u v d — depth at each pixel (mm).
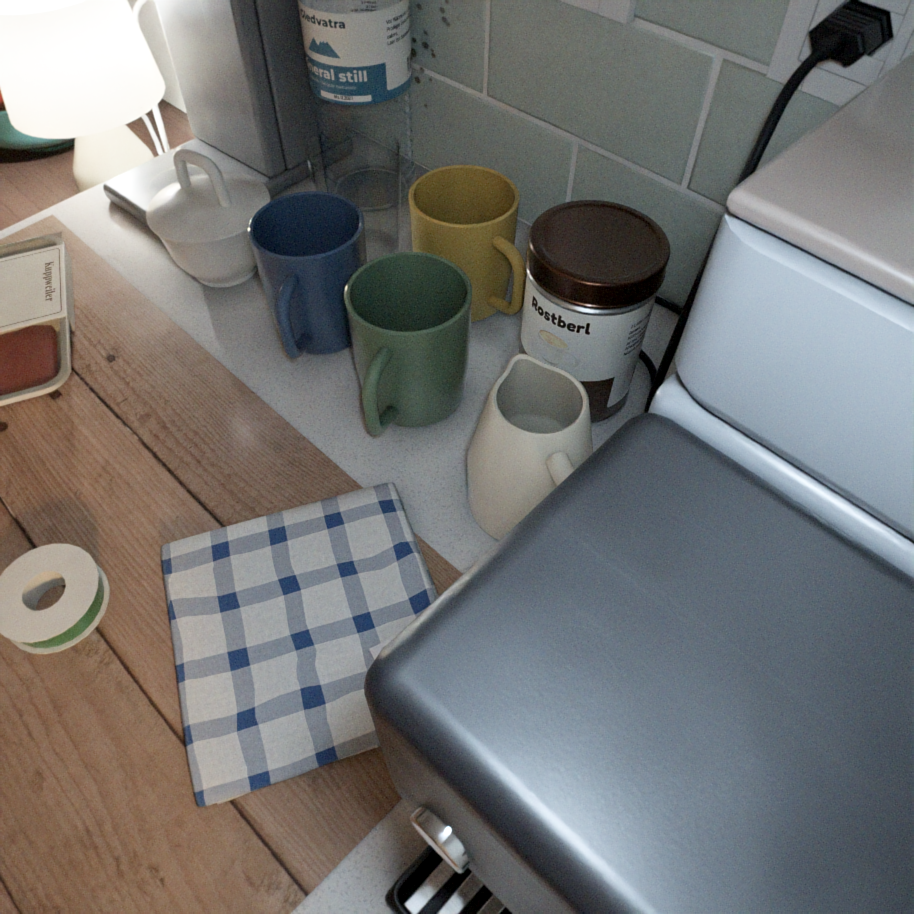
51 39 644
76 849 338
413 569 425
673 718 114
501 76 572
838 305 114
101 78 686
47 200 886
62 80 670
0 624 391
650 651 121
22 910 321
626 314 425
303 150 673
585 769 109
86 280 601
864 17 352
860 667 119
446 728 113
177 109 1028
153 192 654
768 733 112
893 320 108
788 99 338
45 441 494
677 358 152
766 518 137
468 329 462
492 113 603
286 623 406
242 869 335
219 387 526
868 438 124
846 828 103
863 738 111
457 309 489
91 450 490
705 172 494
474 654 120
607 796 106
